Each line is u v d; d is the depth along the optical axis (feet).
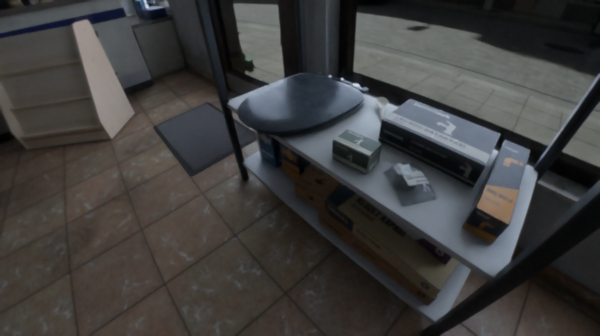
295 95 2.836
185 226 3.372
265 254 3.040
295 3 3.165
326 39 3.429
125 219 3.462
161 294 2.609
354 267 2.870
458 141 1.933
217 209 3.612
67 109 4.877
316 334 2.306
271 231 3.306
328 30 3.366
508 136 2.480
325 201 2.728
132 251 3.039
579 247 2.111
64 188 4.023
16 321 2.265
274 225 3.381
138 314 2.420
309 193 2.991
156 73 8.272
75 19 5.428
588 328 2.069
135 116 6.092
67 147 5.106
